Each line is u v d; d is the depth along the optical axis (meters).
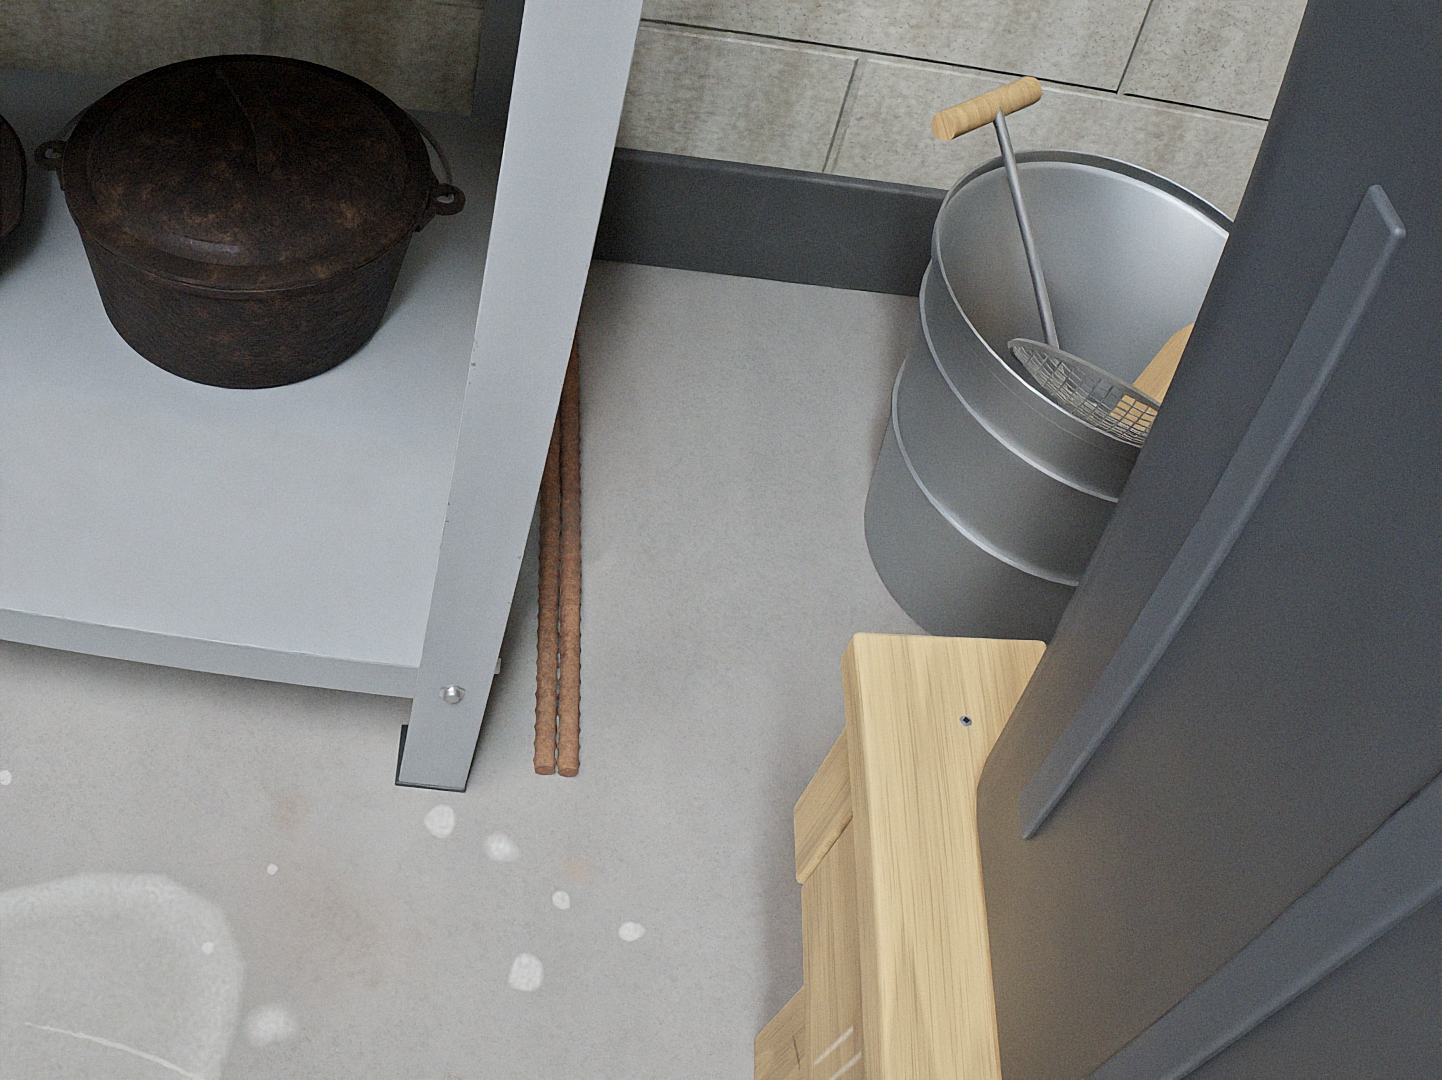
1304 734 0.254
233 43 1.037
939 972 0.412
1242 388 0.304
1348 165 0.260
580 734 0.812
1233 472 0.300
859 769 0.480
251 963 0.698
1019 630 0.817
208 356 0.809
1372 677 0.233
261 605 0.729
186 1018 0.672
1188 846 0.296
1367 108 0.253
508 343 0.553
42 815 0.755
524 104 0.482
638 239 1.095
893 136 1.021
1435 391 0.224
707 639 0.864
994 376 0.730
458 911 0.726
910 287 1.094
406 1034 0.672
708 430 0.991
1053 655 0.409
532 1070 0.658
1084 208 0.879
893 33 0.966
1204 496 0.319
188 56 1.049
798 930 0.717
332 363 0.841
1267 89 0.944
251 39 1.033
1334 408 0.260
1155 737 0.325
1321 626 0.254
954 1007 0.402
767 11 0.969
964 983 0.409
